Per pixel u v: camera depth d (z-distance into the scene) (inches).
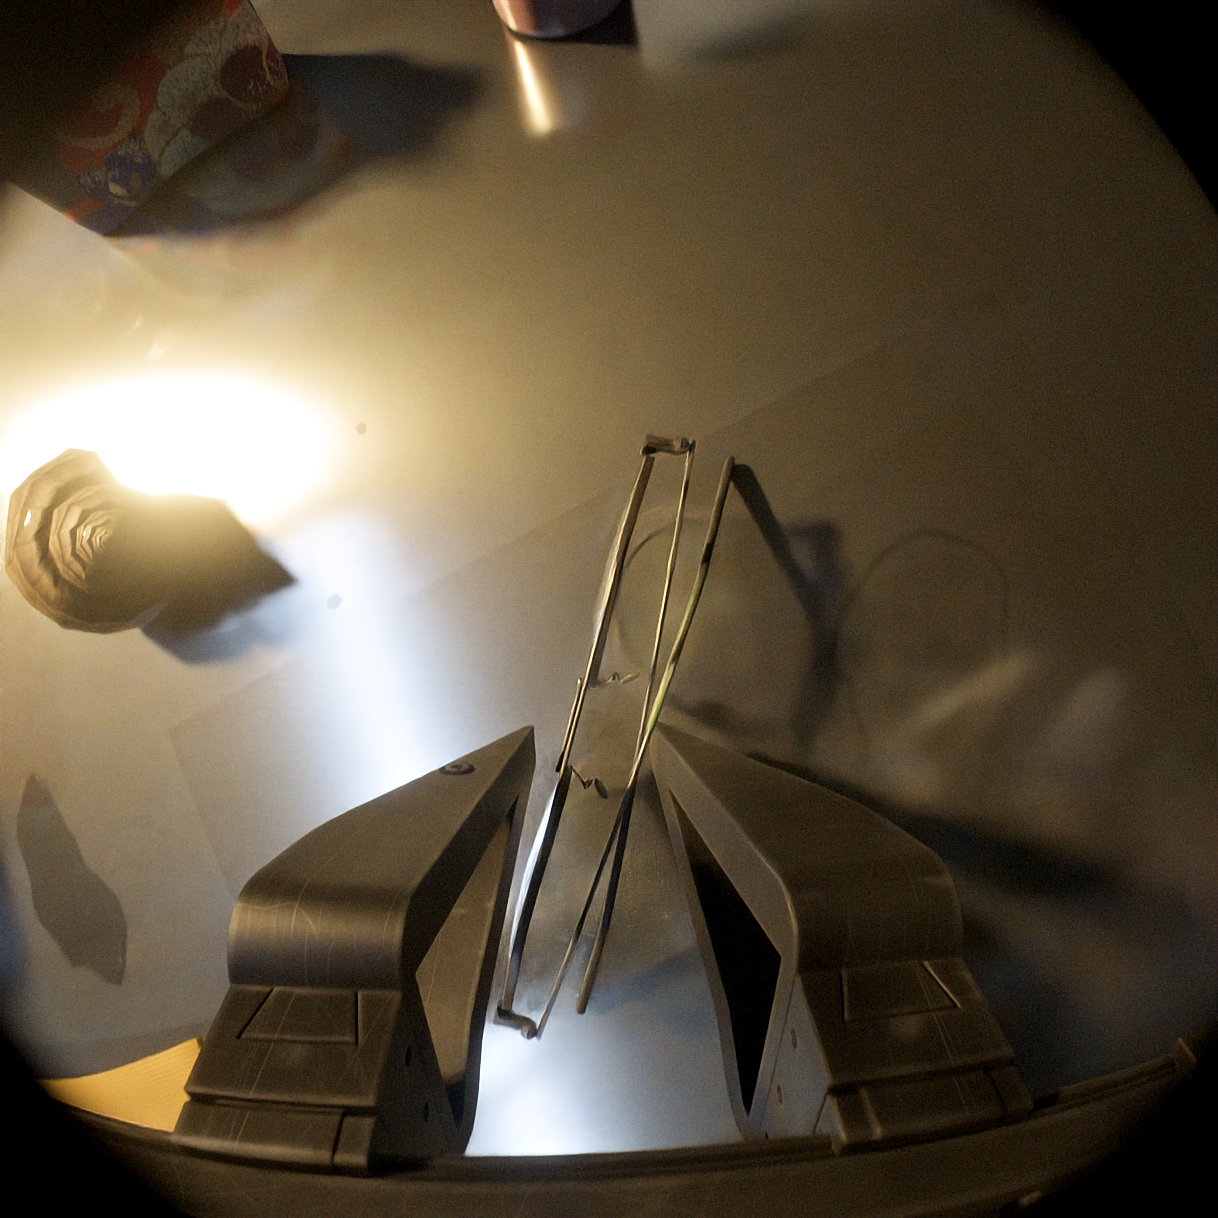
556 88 7.05
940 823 5.86
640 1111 6.02
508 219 6.98
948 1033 2.32
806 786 3.79
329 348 7.17
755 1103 3.20
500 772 4.29
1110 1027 5.44
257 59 6.98
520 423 6.76
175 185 7.78
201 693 7.06
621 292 6.72
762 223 6.56
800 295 6.45
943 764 5.90
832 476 6.26
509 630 6.60
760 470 6.36
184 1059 6.71
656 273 6.68
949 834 5.84
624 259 6.75
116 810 7.13
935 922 2.63
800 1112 2.49
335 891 2.66
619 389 6.64
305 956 2.51
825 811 3.40
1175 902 5.46
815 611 6.18
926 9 6.50
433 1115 2.85
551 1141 6.12
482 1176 2.03
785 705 6.15
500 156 7.07
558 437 6.69
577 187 6.90
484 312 6.93
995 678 5.90
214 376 7.38
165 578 6.50
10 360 8.00
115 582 5.93
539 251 6.89
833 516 6.23
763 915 2.97
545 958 6.28
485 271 6.97
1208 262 5.84
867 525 6.18
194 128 7.19
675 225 6.70
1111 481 5.87
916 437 6.17
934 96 6.41
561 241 6.87
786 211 6.54
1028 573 5.92
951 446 6.12
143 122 6.71
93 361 7.72
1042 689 5.82
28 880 7.28
